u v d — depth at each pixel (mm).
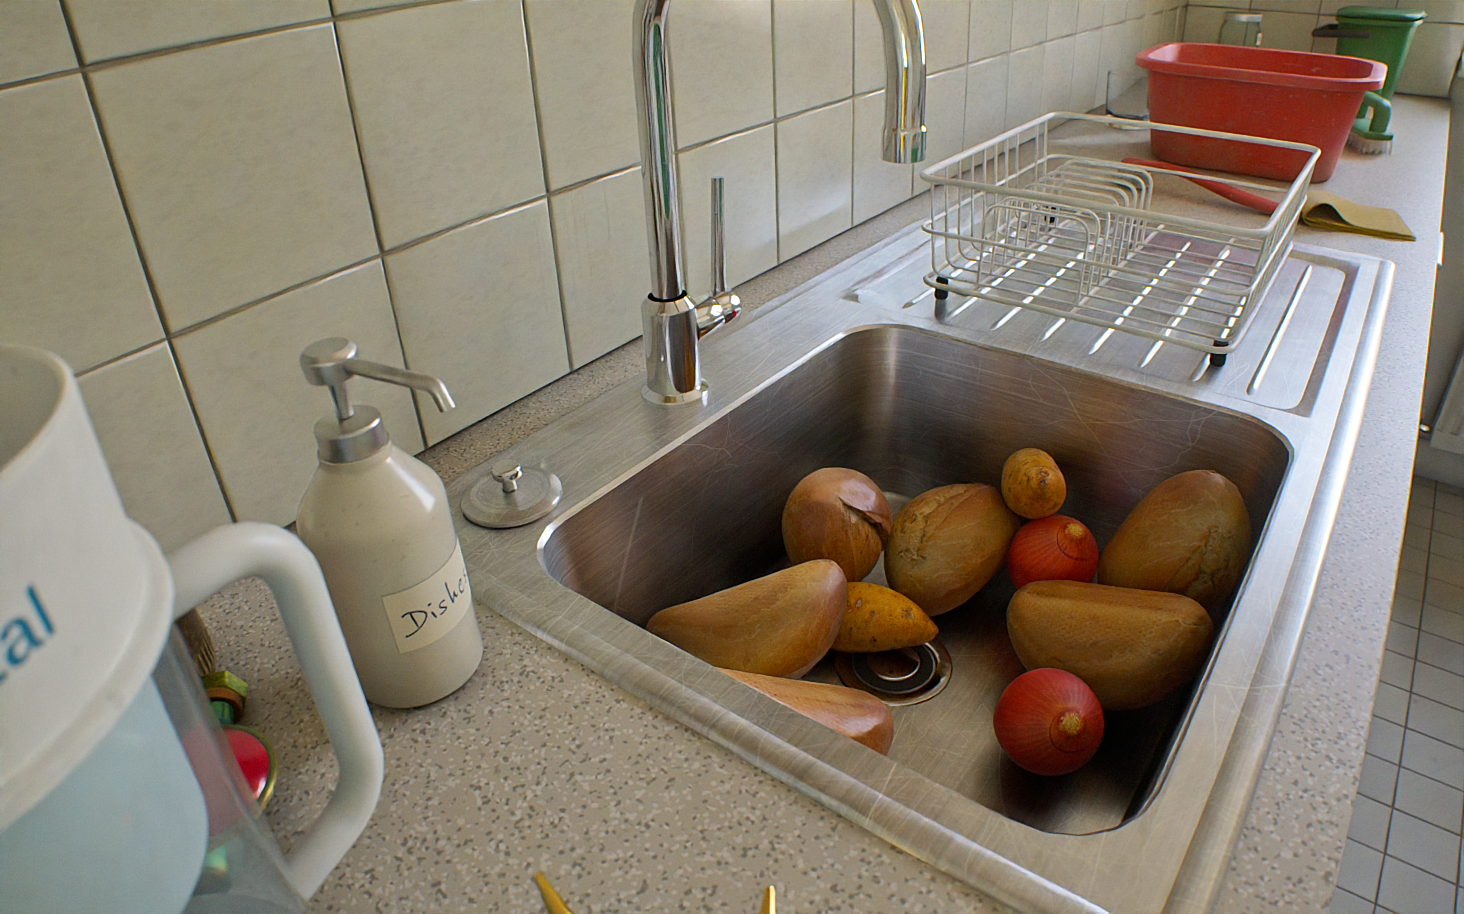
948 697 656
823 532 669
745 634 608
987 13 1170
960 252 895
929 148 1146
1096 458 732
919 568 705
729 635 610
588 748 421
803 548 677
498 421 703
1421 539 1872
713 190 680
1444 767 1360
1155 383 687
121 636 186
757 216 901
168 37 442
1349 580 478
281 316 545
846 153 995
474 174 627
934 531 705
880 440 860
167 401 503
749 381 728
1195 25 1993
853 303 854
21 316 427
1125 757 594
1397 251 930
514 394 720
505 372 706
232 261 510
